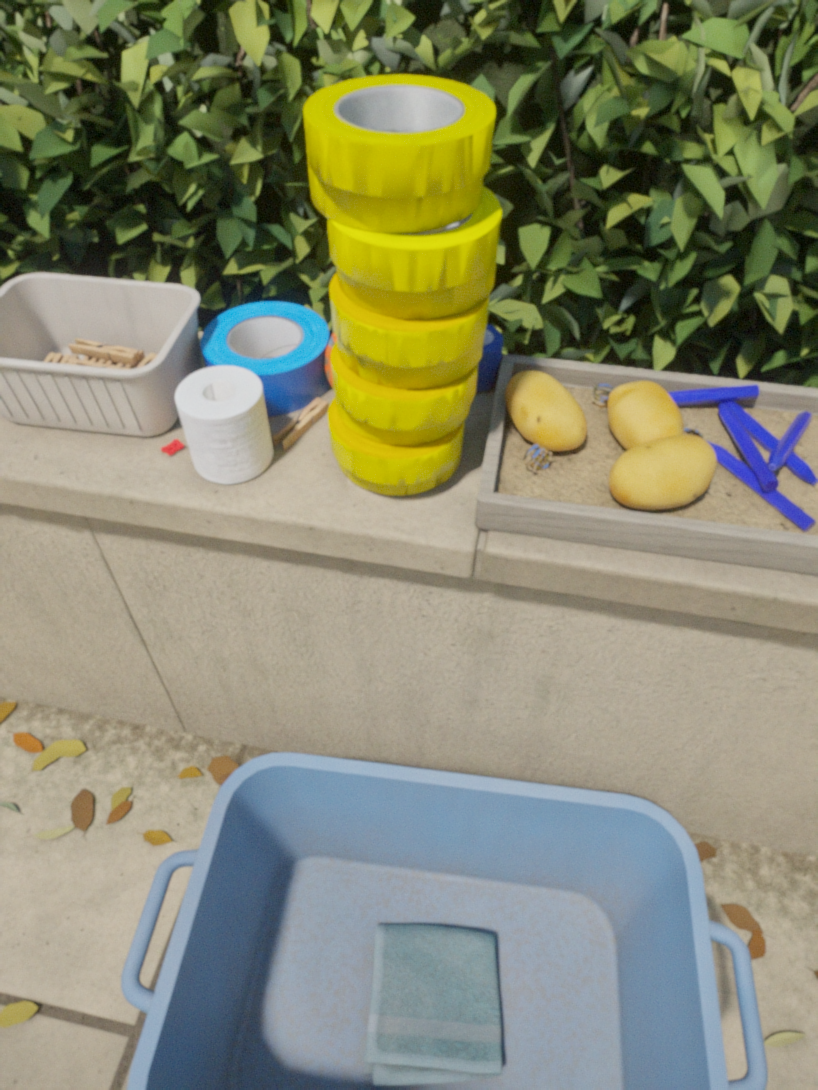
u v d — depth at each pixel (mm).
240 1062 836
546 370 738
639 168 926
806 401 711
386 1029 838
